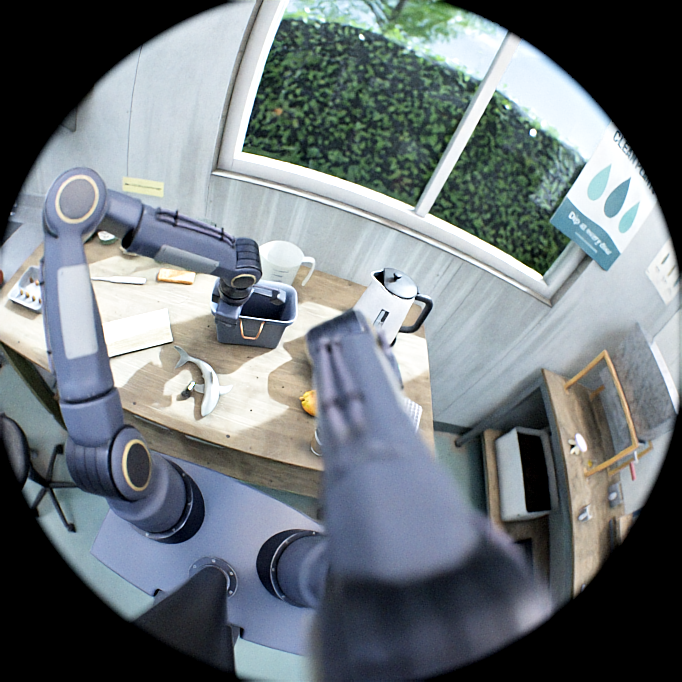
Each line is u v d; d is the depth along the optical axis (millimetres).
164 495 370
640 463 966
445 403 1704
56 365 256
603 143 545
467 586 74
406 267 1072
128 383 638
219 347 794
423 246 999
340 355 270
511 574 73
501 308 1149
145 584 336
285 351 857
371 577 94
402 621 65
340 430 177
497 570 77
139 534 394
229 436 662
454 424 1888
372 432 174
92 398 286
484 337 1282
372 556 102
